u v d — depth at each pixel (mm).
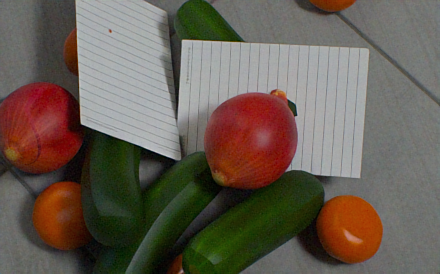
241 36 893
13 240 819
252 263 764
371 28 897
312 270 812
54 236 788
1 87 872
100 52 819
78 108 809
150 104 833
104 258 773
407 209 833
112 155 777
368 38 894
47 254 815
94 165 771
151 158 848
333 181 842
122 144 791
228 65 829
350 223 784
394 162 849
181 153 843
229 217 757
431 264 815
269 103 773
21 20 898
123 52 838
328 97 811
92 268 811
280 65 819
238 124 760
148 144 810
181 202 788
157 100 842
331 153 814
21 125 780
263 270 812
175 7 904
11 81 874
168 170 811
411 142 856
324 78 811
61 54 885
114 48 833
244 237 745
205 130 785
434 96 873
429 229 826
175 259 782
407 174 845
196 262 722
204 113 837
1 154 848
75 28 840
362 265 814
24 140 779
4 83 874
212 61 832
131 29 858
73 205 790
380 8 905
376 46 892
